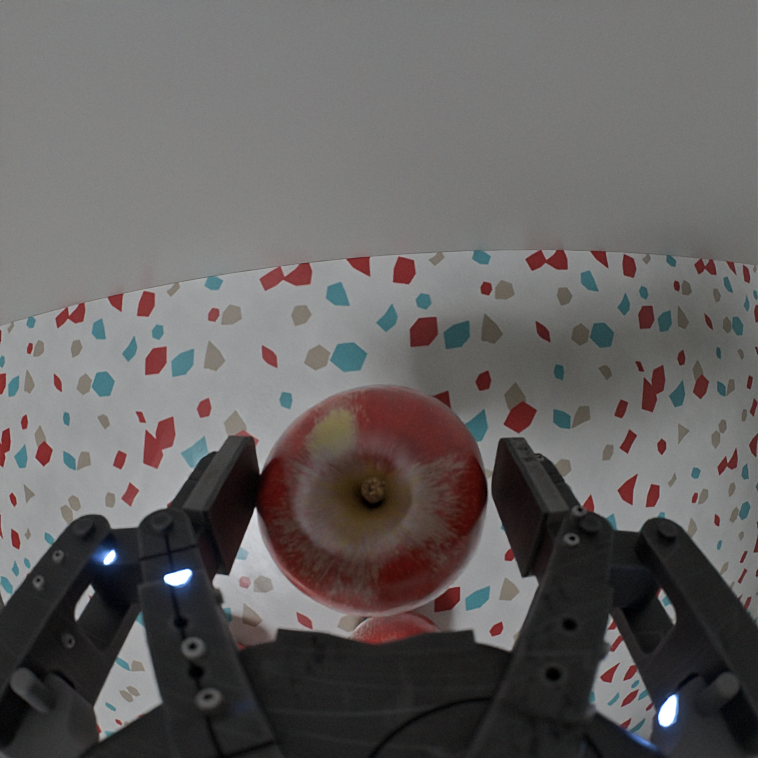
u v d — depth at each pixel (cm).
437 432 10.3
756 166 12.5
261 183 16.4
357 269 28.0
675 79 8.7
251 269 27.6
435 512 9.4
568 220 23.0
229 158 14.0
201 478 8.7
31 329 26.6
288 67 9.5
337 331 27.6
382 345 27.7
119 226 17.1
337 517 9.6
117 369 26.8
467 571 26.7
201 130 11.7
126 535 7.0
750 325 29.4
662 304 28.9
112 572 6.2
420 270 28.2
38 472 25.8
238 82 9.7
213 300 27.5
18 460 25.7
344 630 26.0
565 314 28.4
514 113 12.5
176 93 9.4
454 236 25.5
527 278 28.5
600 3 6.3
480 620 26.4
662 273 29.2
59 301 25.2
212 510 7.9
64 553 5.5
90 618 6.0
